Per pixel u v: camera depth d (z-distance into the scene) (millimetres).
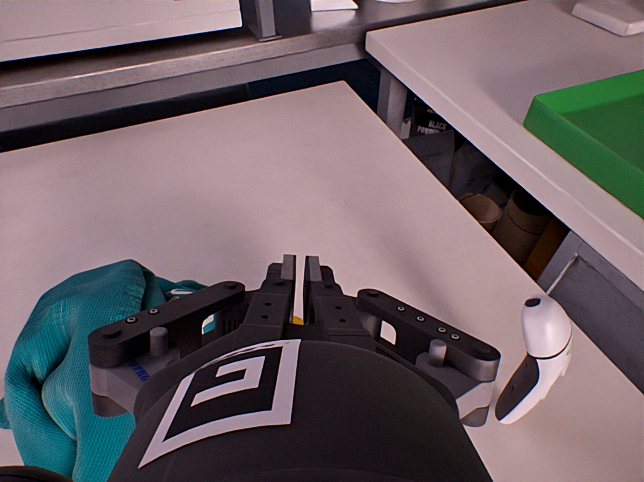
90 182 569
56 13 597
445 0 808
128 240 495
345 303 140
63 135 765
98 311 283
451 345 128
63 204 539
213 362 75
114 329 118
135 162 598
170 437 59
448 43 675
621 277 394
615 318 424
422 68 617
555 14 749
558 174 445
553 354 249
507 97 556
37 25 599
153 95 698
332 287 165
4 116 634
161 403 73
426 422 63
